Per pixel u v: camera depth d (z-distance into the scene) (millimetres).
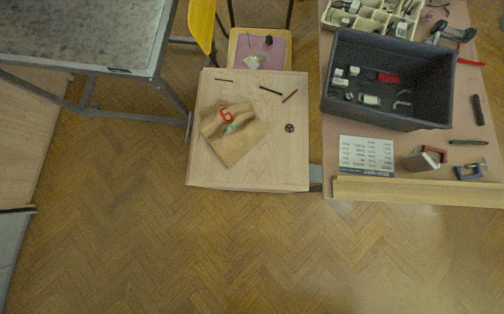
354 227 1394
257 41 1217
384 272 1330
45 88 1428
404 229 1393
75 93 1623
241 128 769
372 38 744
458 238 1382
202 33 905
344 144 789
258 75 860
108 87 1638
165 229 1386
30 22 832
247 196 1441
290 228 1391
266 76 859
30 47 804
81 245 1362
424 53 750
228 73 862
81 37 817
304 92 842
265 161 773
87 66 820
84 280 1314
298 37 1759
